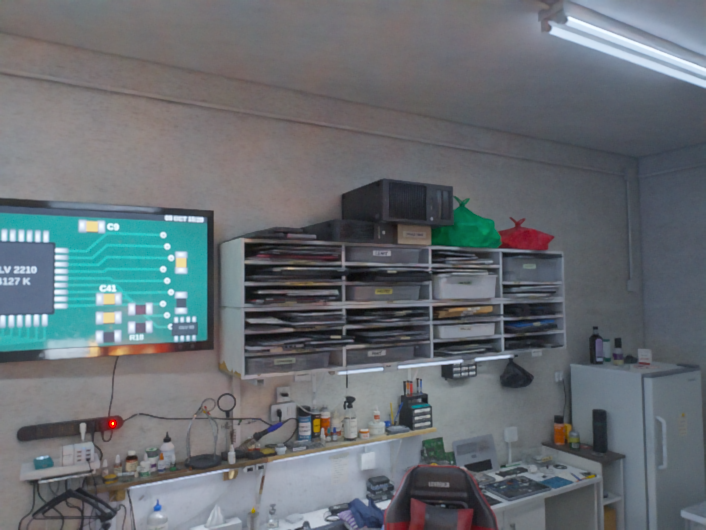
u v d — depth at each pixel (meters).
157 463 2.279
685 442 3.303
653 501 3.128
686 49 2.315
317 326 2.325
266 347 2.192
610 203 4.057
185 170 2.451
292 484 2.644
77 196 2.221
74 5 1.918
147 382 2.327
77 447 2.076
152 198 2.372
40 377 2.125
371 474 2.877
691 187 3.903
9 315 2.036
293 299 2.326
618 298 4.053
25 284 2.066
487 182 3.415
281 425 2.494
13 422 2.073
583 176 3.908
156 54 2.320
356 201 2.692
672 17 2.050
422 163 3.154
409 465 3.006
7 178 2.099
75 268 2.149
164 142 2.409
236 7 1.943
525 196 3.587
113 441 2.248
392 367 2.565
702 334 3.824
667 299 4.044
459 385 3.220
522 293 3.012
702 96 2.905
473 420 3.264
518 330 2.920
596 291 3.923
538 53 2.351
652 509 3.132
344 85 2.694
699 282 3.846
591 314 3.882
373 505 2.504
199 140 2.490
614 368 3.413
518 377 3.289
